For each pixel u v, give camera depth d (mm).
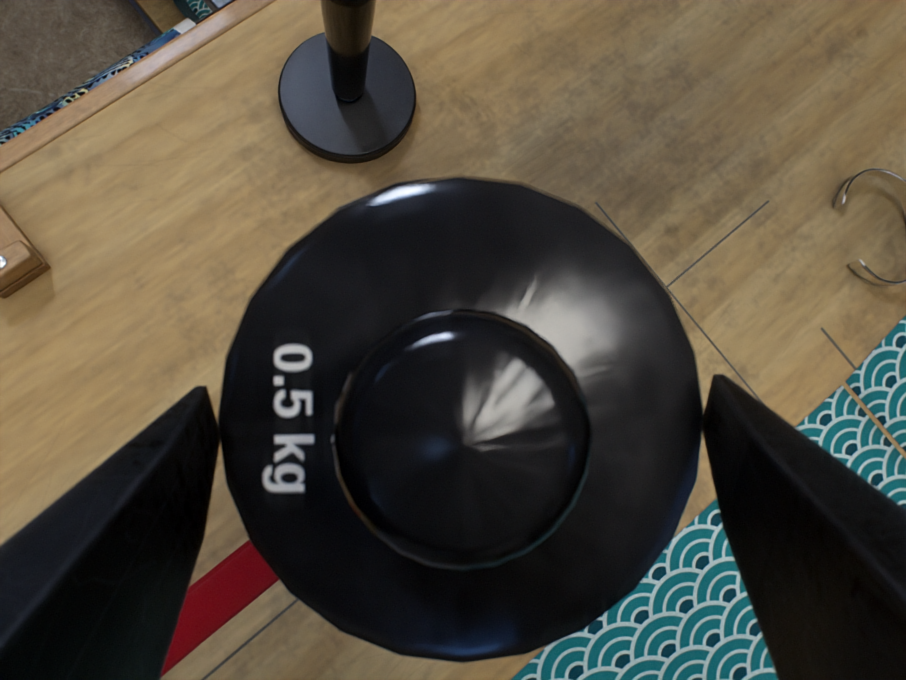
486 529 82
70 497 85
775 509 90
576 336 112
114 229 344
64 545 78
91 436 328
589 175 383
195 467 103
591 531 111
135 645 89
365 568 111
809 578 84
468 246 112
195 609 321
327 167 363
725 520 104
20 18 1160
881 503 81
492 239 112
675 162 391
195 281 345
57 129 347
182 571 100
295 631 327
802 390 381
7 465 321
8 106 1136
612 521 112
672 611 352
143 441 95
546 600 111
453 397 82
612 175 385
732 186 394
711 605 356
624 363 112
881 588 72
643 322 112
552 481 82
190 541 101
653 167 389
